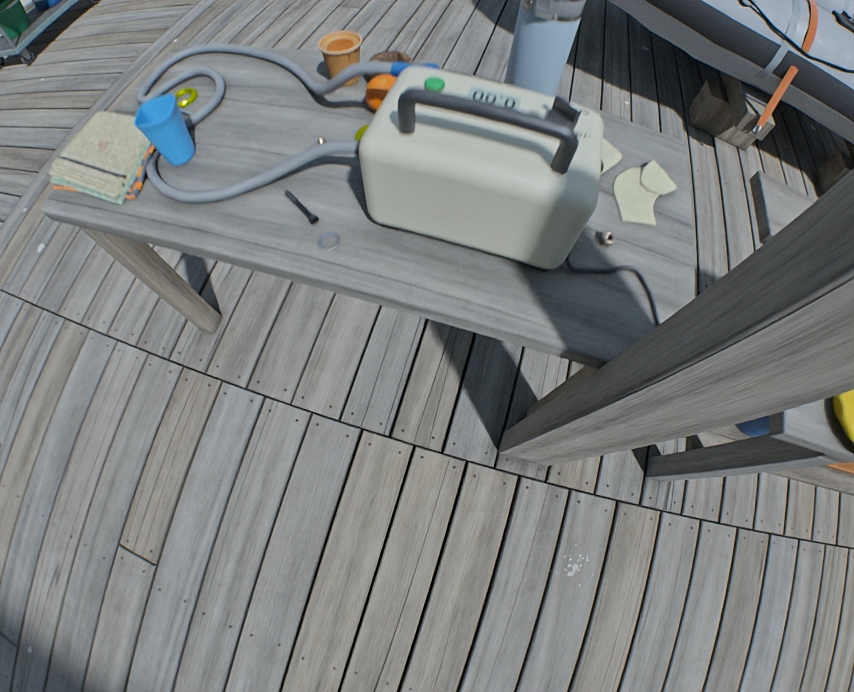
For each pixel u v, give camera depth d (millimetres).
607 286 498
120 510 933
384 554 943
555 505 994
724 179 1416
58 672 752
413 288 486
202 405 1043
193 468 986
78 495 934
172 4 1815
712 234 1307
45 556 864
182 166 547
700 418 380
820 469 840
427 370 1100
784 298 186
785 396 273
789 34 895
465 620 895
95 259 1188
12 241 1215
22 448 962
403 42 1605
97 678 766
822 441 398
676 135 1481
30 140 1418
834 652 826
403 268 494
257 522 953
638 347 381
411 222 469
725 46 1035
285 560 926
